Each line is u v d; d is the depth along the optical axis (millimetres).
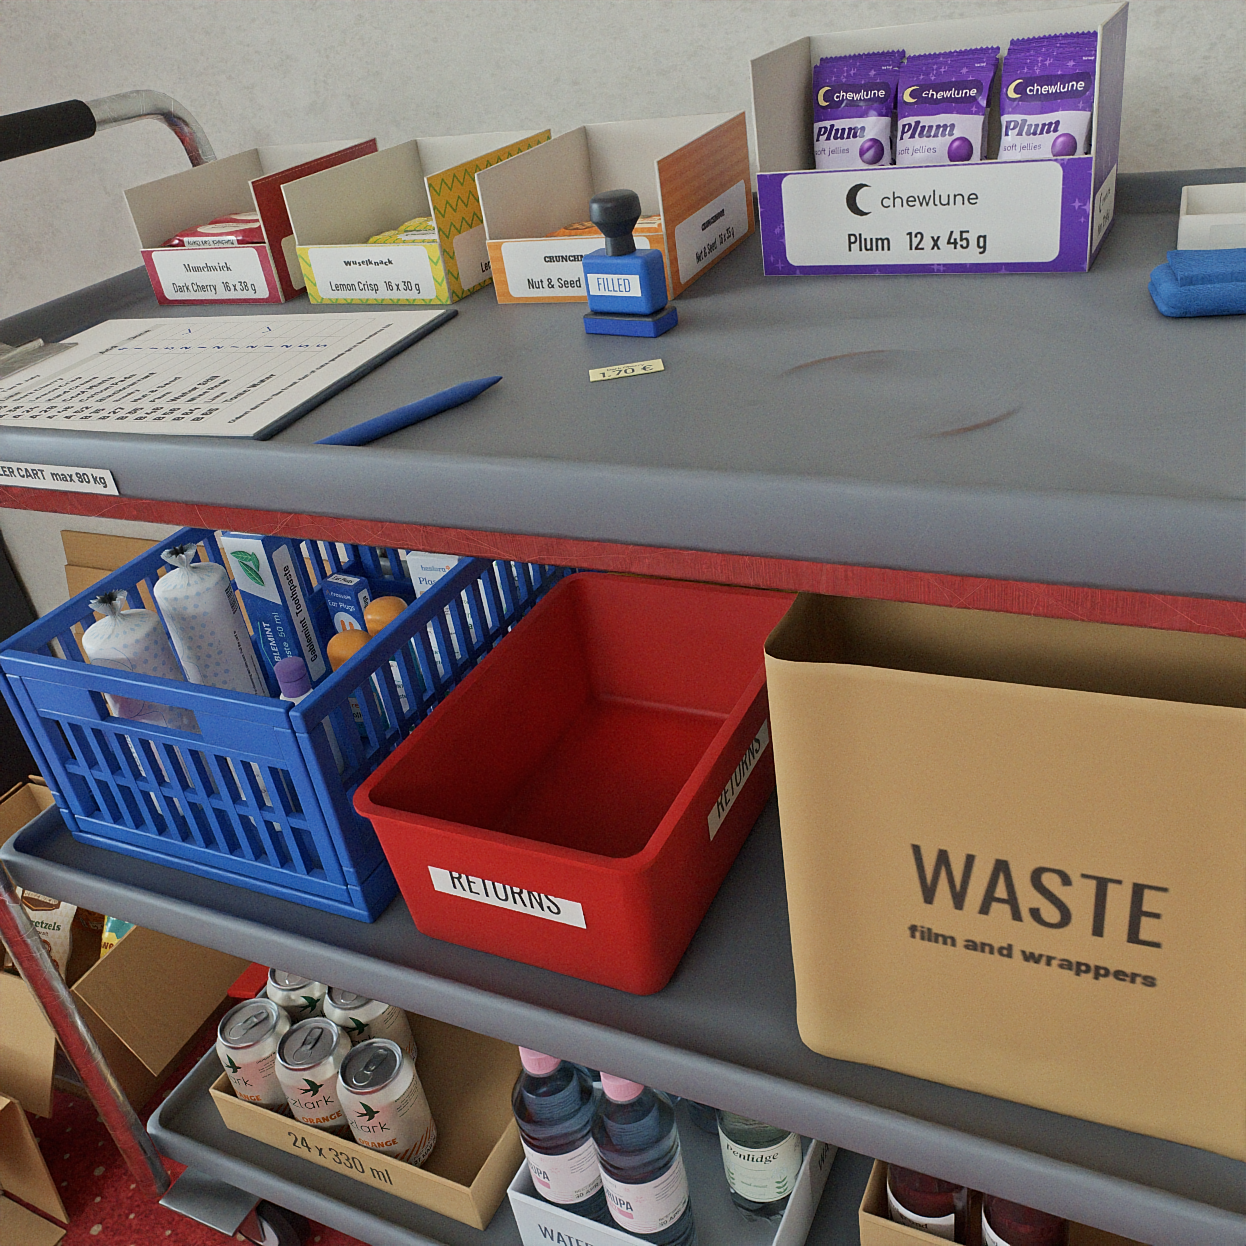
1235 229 662
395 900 835
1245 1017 537
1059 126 691
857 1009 641
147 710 884
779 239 747
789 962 736
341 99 1113
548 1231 919
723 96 959
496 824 879
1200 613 411
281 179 871
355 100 1108
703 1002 718
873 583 462
